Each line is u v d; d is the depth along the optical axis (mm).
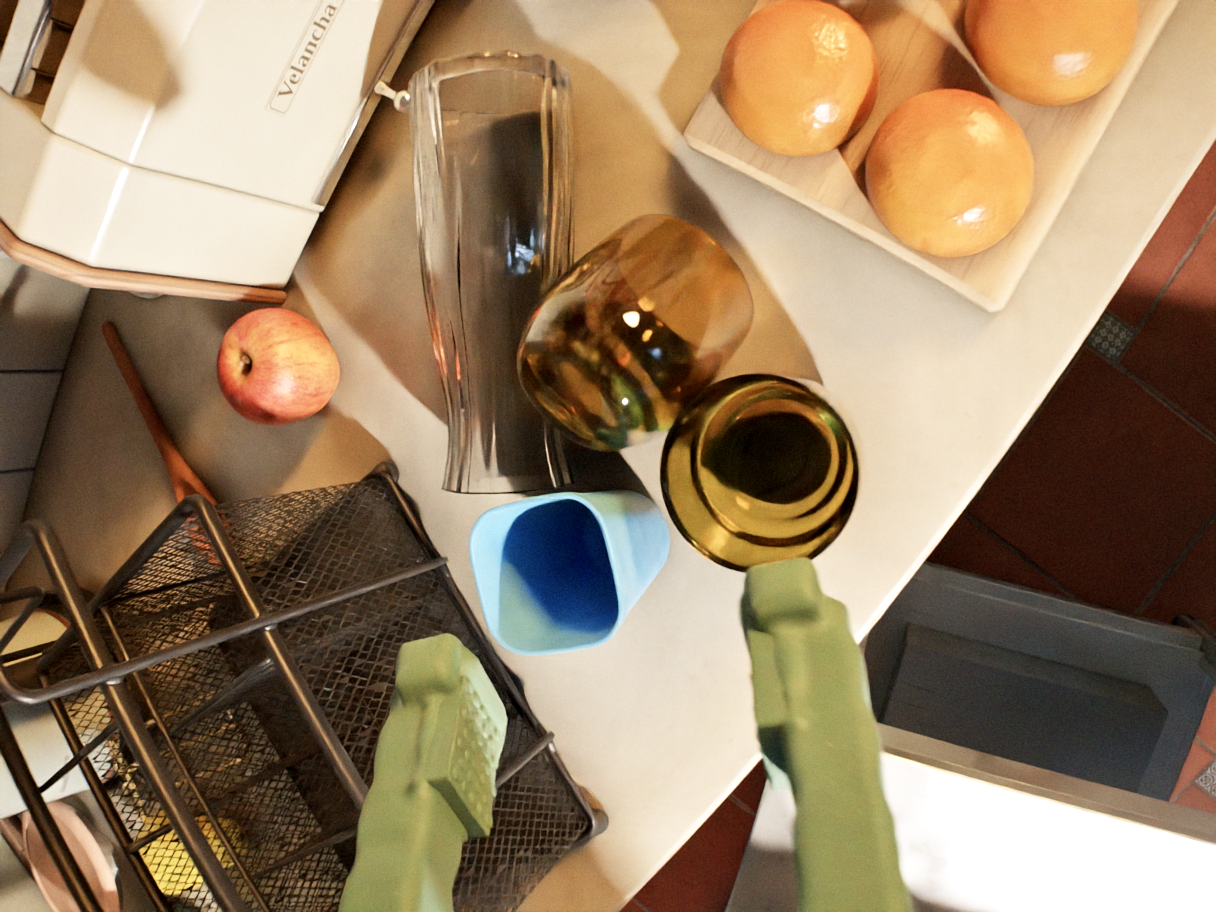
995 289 319
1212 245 971
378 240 457
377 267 459
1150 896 413
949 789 460
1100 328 1051
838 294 361
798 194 349
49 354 573
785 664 150
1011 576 1140
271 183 405
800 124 319
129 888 650
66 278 338
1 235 324
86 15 290
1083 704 893
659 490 406
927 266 331
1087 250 314
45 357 571
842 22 305
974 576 1048
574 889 452
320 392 443
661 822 425
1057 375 327
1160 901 410
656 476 406
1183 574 1034
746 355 381
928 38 315
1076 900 431
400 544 451
